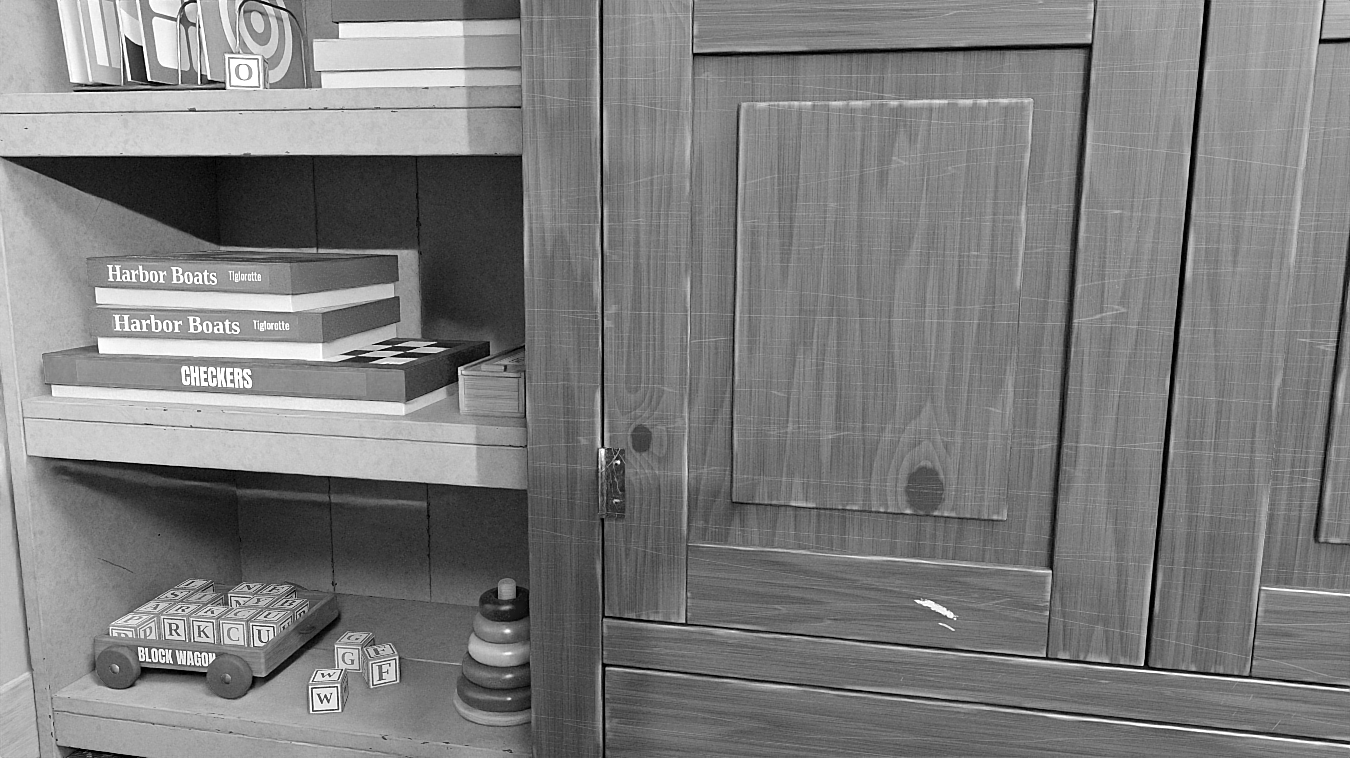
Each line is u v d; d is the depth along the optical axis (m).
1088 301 0.617
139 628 1.093
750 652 0.700
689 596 0.702
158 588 1.219
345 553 1.340
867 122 0.629
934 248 0.633
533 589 0.726
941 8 0.608
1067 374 0.627
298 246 1.282
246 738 1.021
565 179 0.672
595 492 0.704
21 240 1.005
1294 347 0.603
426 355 1.026
